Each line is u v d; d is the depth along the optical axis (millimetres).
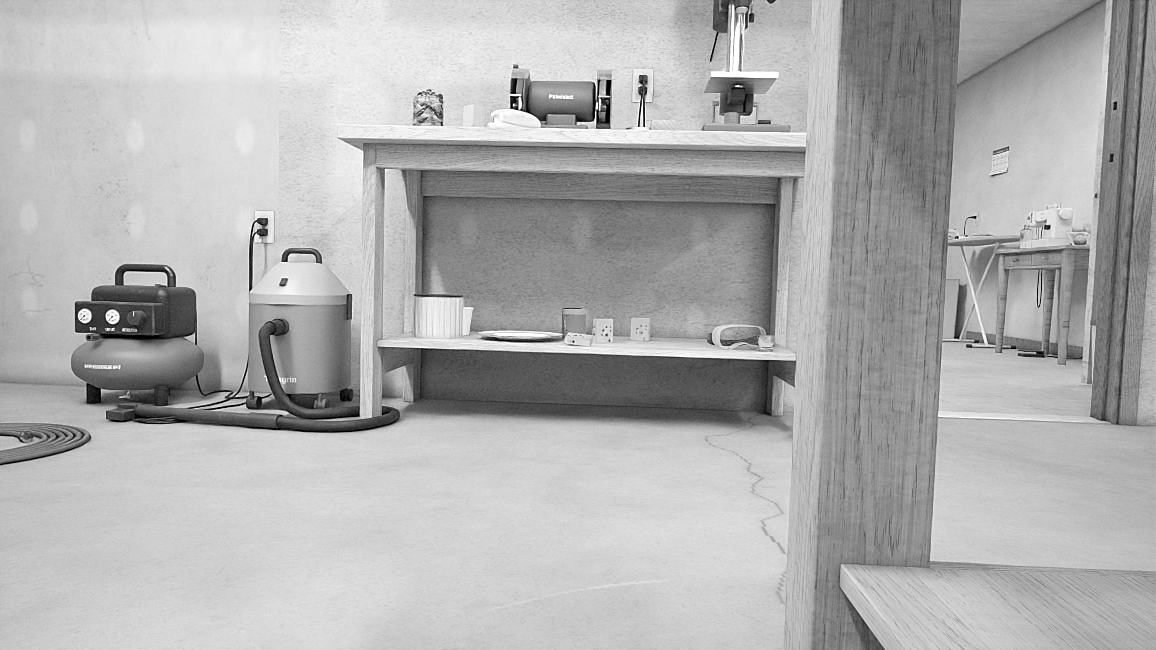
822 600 584
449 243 2697
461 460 1820
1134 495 1677
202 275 2753
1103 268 2675
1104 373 2635
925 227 564
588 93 2259
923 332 569
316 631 929
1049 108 5738
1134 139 2551
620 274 2670
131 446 1866
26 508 1367
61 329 2794
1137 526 1451
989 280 6587
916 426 573
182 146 2731
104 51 2728
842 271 569
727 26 2502
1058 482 1774
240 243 2739
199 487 1530
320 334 2377
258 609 985
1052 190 5663
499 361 2711
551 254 2680
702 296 2659
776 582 1125
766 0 2591
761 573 1158
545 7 2633
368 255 2177
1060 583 552
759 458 1932
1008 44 6108
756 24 2598
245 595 1026
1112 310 2619
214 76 2711
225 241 2742
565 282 2682
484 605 1017
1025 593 531
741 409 2673
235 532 1273
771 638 945
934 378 570
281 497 1478
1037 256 5086
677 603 1041
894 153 563
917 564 578
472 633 935
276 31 2690
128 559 1141
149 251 2759
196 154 2730
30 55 2744
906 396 572
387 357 2329
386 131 2084
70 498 1433
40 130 2757
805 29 2590
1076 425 2560
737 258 2645
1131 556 1282
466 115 2242
